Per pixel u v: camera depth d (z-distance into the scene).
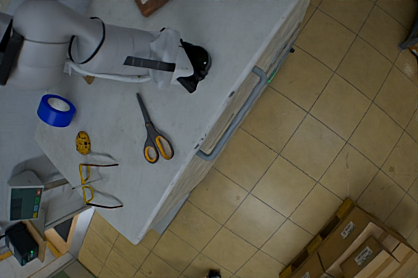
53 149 0.619
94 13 0.537
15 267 1.318
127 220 0.576
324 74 1.203
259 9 0.449
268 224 1.362
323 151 1.250
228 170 1.379
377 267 0.754
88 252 1.756
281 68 1.252
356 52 1.145
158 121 0.523
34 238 0.802
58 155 0.615
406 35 1.047
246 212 1.383
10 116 0.544
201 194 1.432
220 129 0.672
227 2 0.461
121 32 0.235
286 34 0.629
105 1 0.526
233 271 1.450
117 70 0.259
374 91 1.146
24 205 0.677
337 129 1.220
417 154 1.113
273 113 1.290
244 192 1.372
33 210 0.730
